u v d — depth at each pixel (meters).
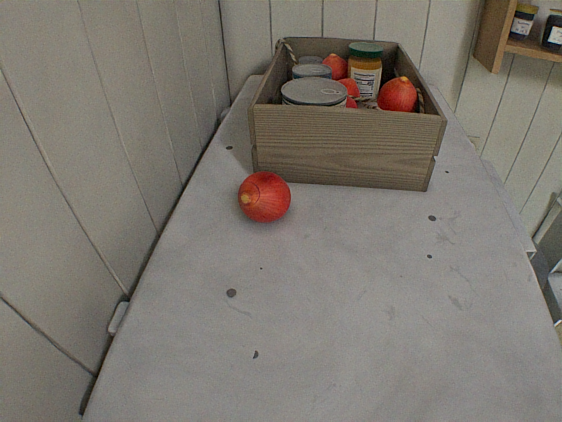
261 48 0.864
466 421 0.257
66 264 0.354
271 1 0.768
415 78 0.545
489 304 0.349
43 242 0.314
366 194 0.499
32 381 0.285
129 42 0.435
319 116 0.436
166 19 0.533
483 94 0.851
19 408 0.264
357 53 0.629
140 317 0.355
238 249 0.428
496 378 0.284
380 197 0.494
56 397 0.319
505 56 0.757
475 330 0.327
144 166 0.531
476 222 0.448
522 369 0.286
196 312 0.361
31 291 0.295
